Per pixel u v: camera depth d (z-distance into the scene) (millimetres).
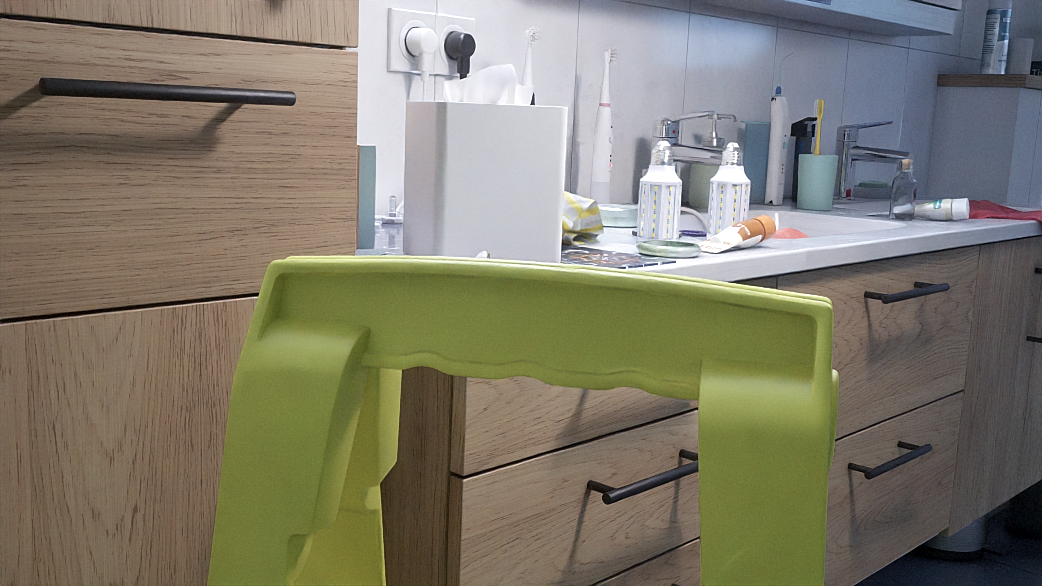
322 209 956
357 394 363
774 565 311
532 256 1029
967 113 2660
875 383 1547
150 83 782
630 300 343
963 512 1884
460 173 990
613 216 1483
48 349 796
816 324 324
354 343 354
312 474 347
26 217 771
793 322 331
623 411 1112
